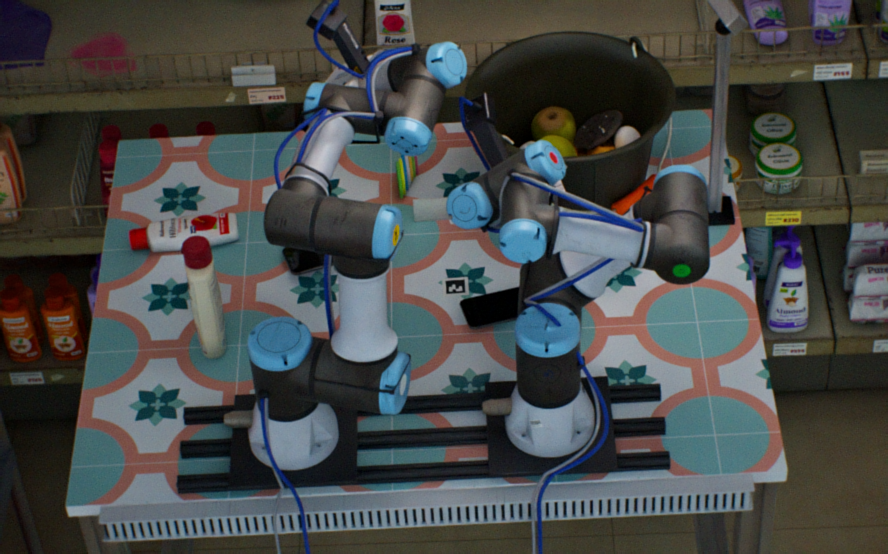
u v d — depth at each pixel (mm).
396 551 3909
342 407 2986
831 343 4011
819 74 3545
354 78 2893
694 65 3542
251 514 2886
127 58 3534
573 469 2878
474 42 3515
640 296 3160
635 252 2700
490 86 3219
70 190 3907
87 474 2952
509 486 2901
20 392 4143
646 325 3114
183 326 3162
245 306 3188
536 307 2818
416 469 2905
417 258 3247
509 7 3690
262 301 3194
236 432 2961
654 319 3122
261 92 3566
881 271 3945
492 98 2923
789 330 4019
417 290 3194
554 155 2768
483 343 3104
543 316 2810
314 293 3201
